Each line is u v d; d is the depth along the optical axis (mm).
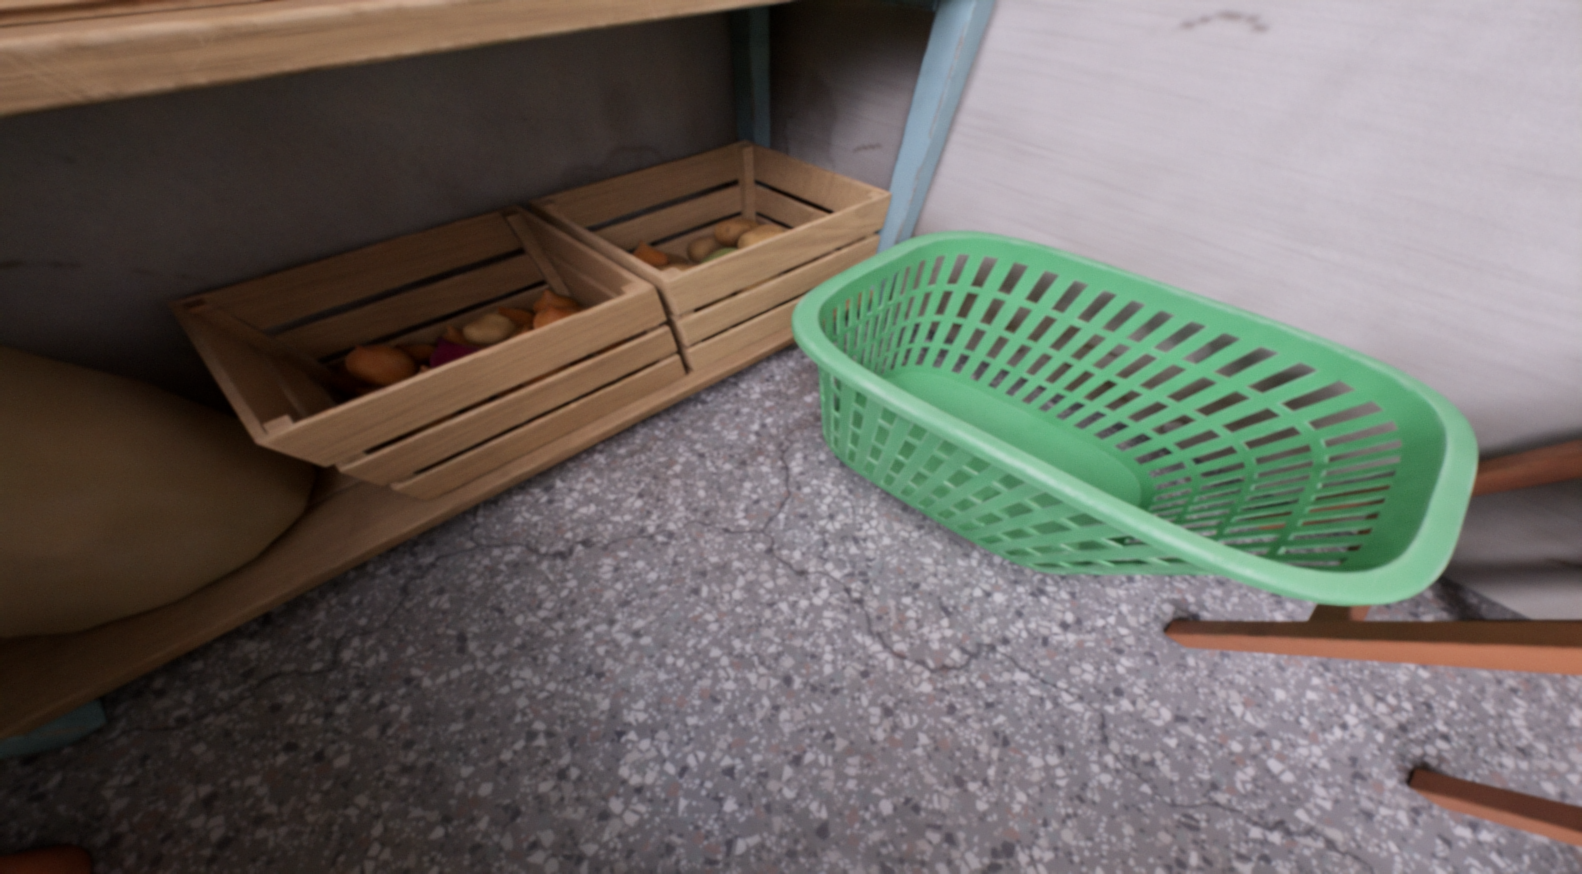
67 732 372
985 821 364
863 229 550
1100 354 488
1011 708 412
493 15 200
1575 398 335
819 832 359
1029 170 461
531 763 382
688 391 559
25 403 279
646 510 526
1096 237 466
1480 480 355
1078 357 586
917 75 463
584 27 223
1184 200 398
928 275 489
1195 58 333
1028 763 387
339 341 494
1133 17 338
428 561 486
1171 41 335
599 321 404
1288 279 392
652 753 388
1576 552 402
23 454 272
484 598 464
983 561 495
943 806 369
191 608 390
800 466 567
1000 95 429
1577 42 242
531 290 593
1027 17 376
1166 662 437
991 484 356
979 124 459
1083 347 571
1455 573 482
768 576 482
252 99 348
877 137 542
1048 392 566
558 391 442
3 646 370
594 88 481
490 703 408
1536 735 405
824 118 569
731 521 520
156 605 366
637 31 465
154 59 158
